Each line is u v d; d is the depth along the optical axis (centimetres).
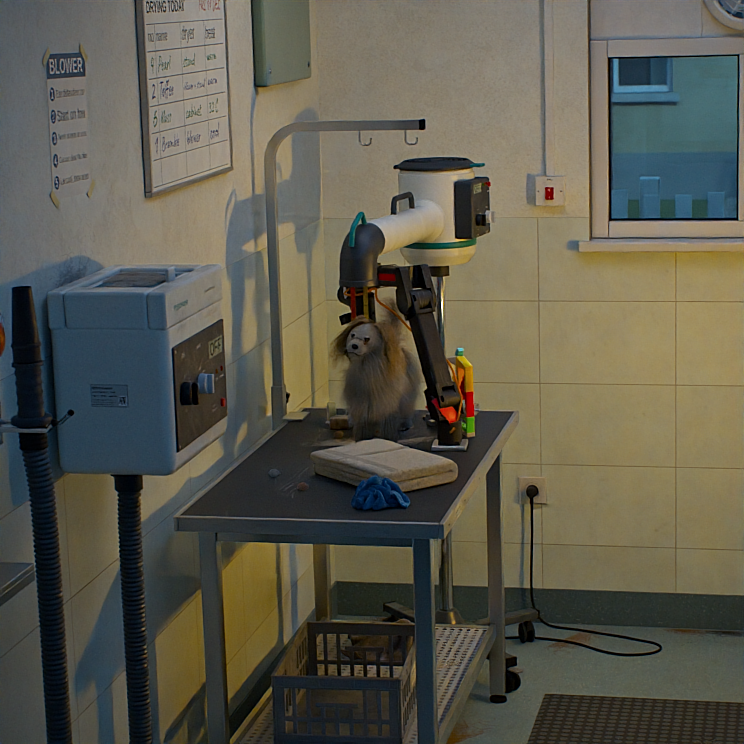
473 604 608.5
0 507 358.0
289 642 560.3
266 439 505.1
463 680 491.6
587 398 589.0
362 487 434.7
